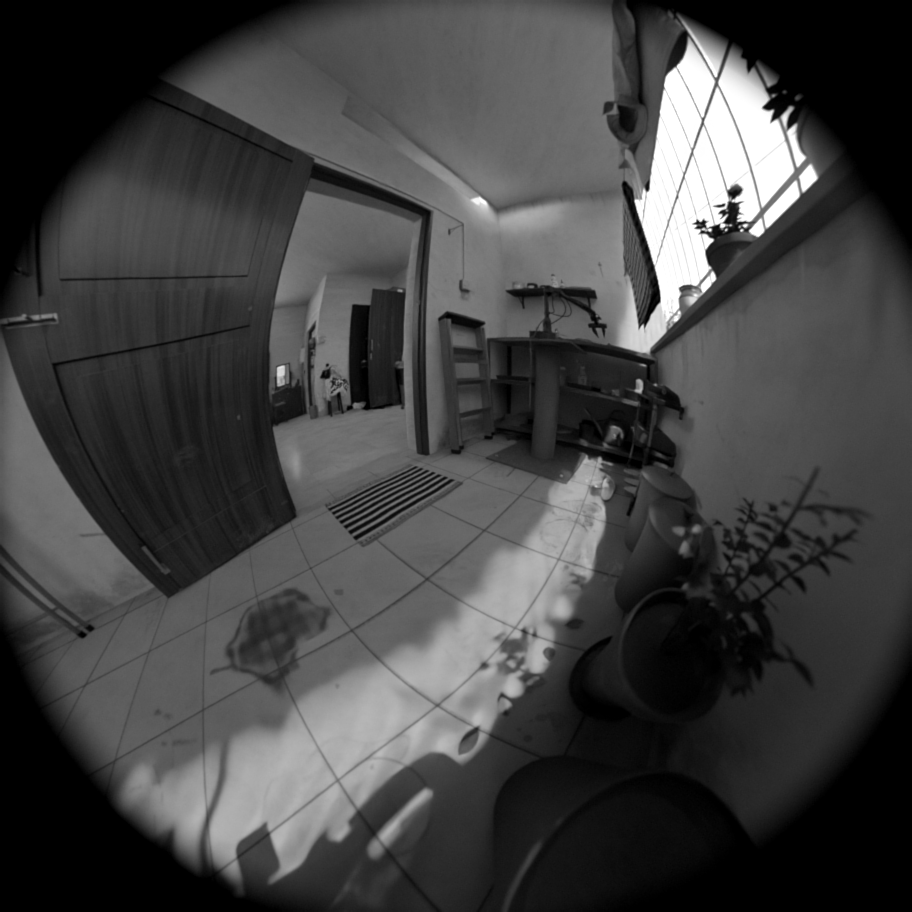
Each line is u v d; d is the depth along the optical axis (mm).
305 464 1358
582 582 519
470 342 1531
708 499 296
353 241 1427
